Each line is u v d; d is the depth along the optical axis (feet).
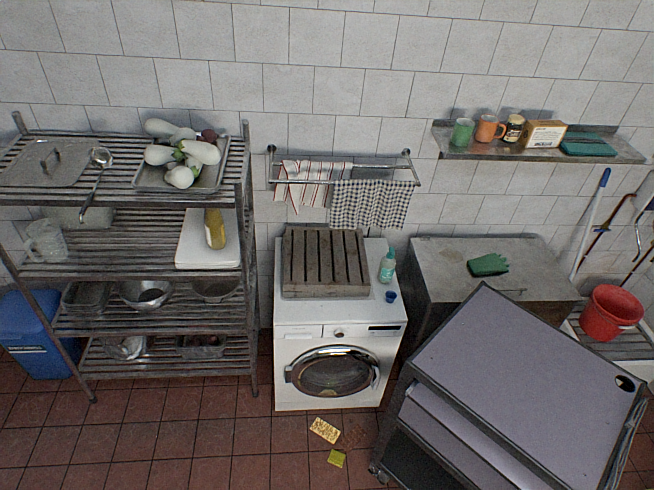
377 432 7.723
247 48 5.232
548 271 7.060
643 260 8.583
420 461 6.797
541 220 7.671
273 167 6.432
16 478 6.710
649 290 8.858
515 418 4.489
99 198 4.728
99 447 7.147
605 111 6.255
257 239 7.405
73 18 4.851
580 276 8.879
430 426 5.639
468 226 7.620
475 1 5.086
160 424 7.510
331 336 6.288
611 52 5.654
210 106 5.697
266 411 7.841
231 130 5.960
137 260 5.766
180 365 7.384
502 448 4.537
